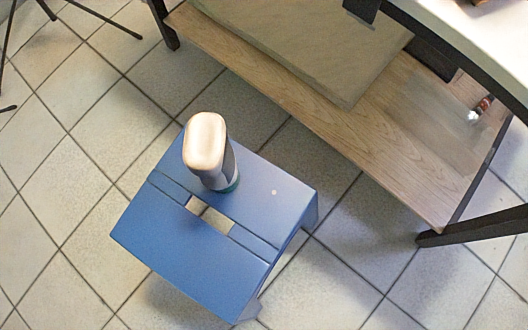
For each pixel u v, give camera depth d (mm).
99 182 1015
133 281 936
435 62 935
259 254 528
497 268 955
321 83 885
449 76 923
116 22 1189
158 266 519
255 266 523
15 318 885
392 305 928
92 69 1129
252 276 518
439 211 822
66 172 1022
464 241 720
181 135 579
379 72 914
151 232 534
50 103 1092
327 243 976
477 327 905
